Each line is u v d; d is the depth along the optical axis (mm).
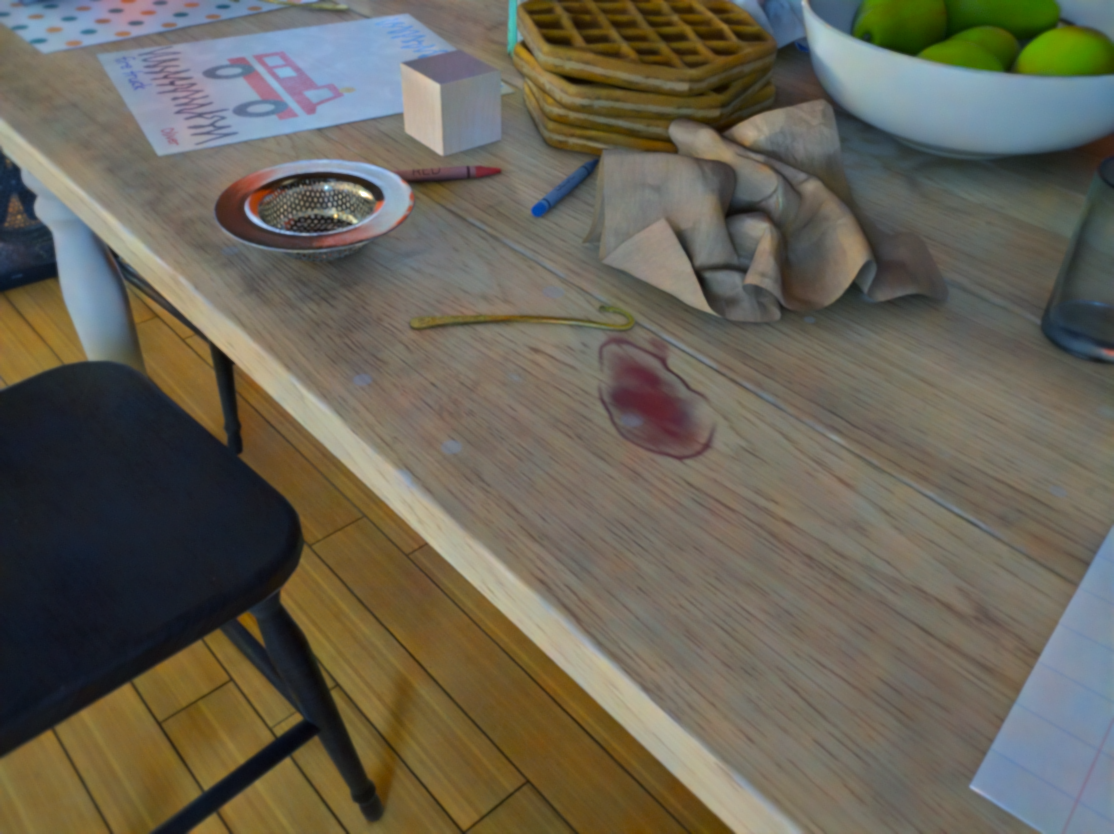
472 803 1117
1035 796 320
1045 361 514
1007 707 347
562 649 380
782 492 430
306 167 600
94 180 641
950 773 327
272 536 820
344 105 751
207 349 1786
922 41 727
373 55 838
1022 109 615
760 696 347
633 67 647
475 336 516
